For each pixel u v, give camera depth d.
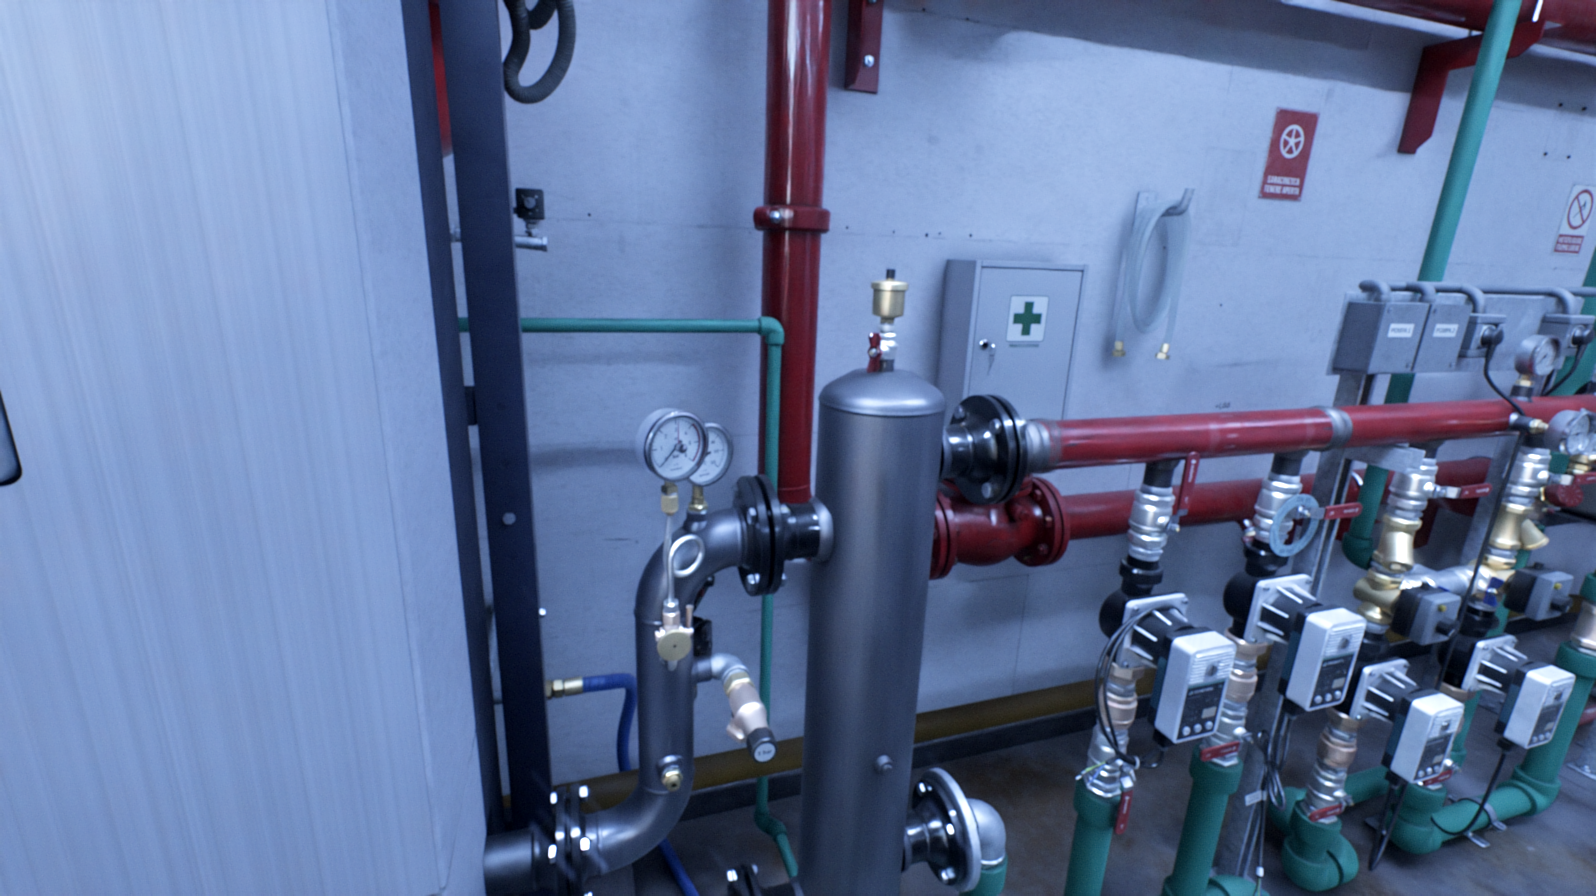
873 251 1.501
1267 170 1.786
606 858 0.912
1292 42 1.708
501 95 0.816
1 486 0.448
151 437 0.466
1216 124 1.700
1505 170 2.076
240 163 0.443
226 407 0.475
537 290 1.305
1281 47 1.702
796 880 1.099
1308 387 2.052
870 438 0.835
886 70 1.407
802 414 1.337
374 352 0.499
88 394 0.449
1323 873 1.517
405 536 0.548
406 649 0.557
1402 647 2.569
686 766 0.923
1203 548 2.090
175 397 0.464
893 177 1.471
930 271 1.557
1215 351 1.896
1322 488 1.355
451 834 0.667
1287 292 1.924
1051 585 1.930
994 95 1.496
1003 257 1.607
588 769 1.613
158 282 0.445
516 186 1.248
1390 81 1.842
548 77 0.973
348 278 0.478
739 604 1.626
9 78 0.399
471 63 0.798
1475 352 1.288
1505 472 1.449
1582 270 2.326
